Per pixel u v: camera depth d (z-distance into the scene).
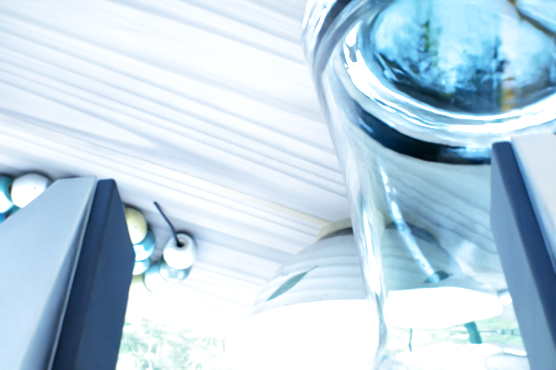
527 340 0.090
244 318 0.394
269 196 0.416
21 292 0.084
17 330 0.078
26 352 0.076
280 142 0.380
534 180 0.091
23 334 0.078
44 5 0.322
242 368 0.429
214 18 0.321
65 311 0.087
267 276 0.482
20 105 0.373
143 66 0.346
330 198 0.413
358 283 0.373
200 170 0.402
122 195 0.425
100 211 0.098
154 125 0.377
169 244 0.441
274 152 0.386
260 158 0.391
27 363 0.076
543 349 0.082
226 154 0.390
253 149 0.386
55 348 0.083
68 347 0.083
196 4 0.316
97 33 0.332
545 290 0.082
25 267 0.087
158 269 0.465
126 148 0.393
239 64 0.340
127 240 0.106
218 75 0.347
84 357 0.085
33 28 0.333
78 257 0.093
